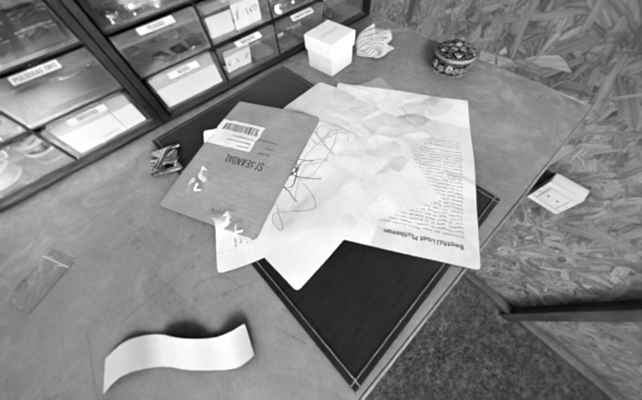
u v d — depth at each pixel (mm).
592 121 437
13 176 307
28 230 281
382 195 275
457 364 951
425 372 943
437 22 529
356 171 292
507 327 1005
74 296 240
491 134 323
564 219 591
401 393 912
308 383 196
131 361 202
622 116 405
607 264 581
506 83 375
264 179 290
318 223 260
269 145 317
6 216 293
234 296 233
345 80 398
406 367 951
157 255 258
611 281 600
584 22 372
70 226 281
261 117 347
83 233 276
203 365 202
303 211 268
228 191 286
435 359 962
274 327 218
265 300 230
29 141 321
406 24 584
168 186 304
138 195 299
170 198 289
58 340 221
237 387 197
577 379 905
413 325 214
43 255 264
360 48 422
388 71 405
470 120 338
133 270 251
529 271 790
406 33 465
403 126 329
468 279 1049
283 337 214
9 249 270
